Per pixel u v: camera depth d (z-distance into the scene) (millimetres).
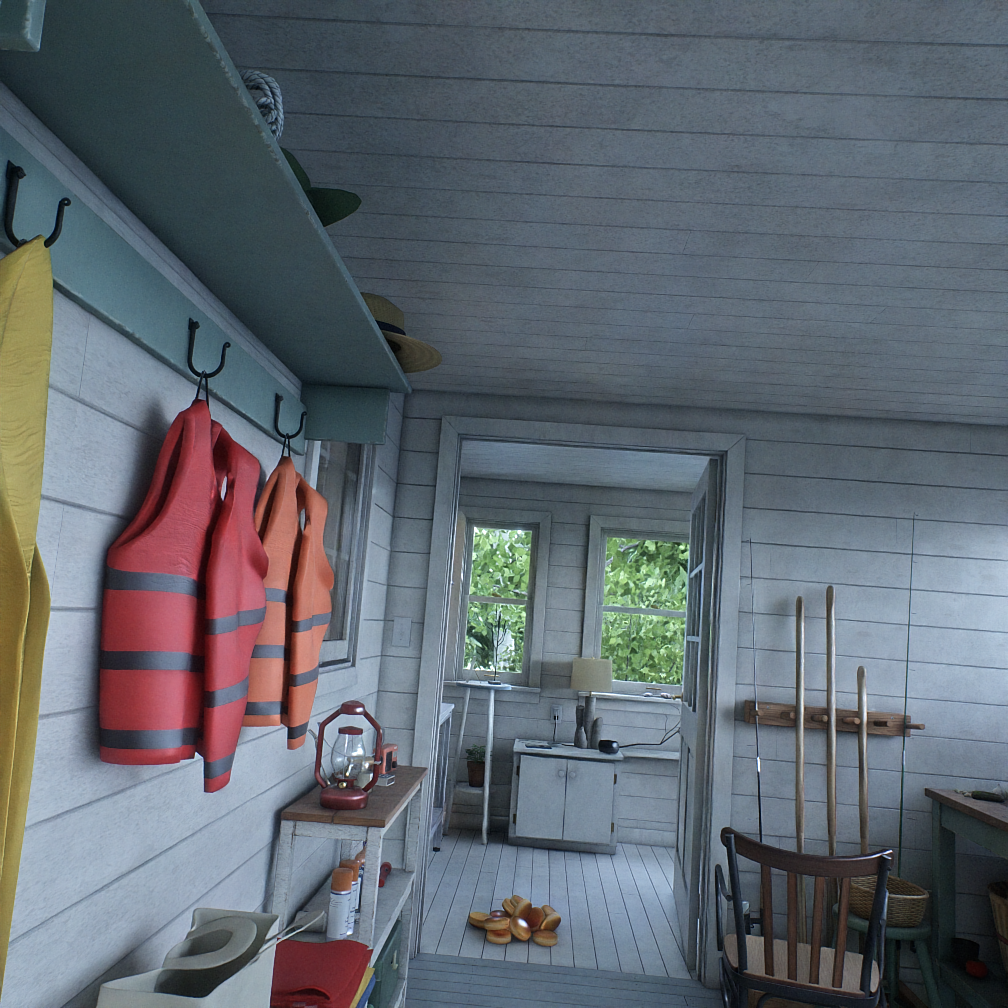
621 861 5279
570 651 5920
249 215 1341
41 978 1270
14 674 942
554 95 1652
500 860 5091
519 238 2267
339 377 2225
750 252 2250
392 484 3705
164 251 1483
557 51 1527
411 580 3747
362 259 2481
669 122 1711
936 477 3714
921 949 2924
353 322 1795
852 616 3655
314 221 1352
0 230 1026
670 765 5802
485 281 2571
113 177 1256
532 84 1624
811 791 3575
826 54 1486
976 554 3667
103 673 1331
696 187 1947
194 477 1435
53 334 1180
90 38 948
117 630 1328
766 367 3174
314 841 2798
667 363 3213
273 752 2292
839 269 2314
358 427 2288
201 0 1472
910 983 3464
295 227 1369
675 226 2138
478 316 2869
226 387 1738
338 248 2418
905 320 2634
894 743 3586
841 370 3147
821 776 3581
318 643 2058
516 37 1499
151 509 1401
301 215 1326
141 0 882
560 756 5448
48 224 1117
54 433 1197
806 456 3746
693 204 2024
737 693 3634
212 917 1617
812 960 2385
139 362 1420
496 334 3033
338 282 1583
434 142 1845
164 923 1682
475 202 2092
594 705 5690
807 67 1522
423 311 2862
